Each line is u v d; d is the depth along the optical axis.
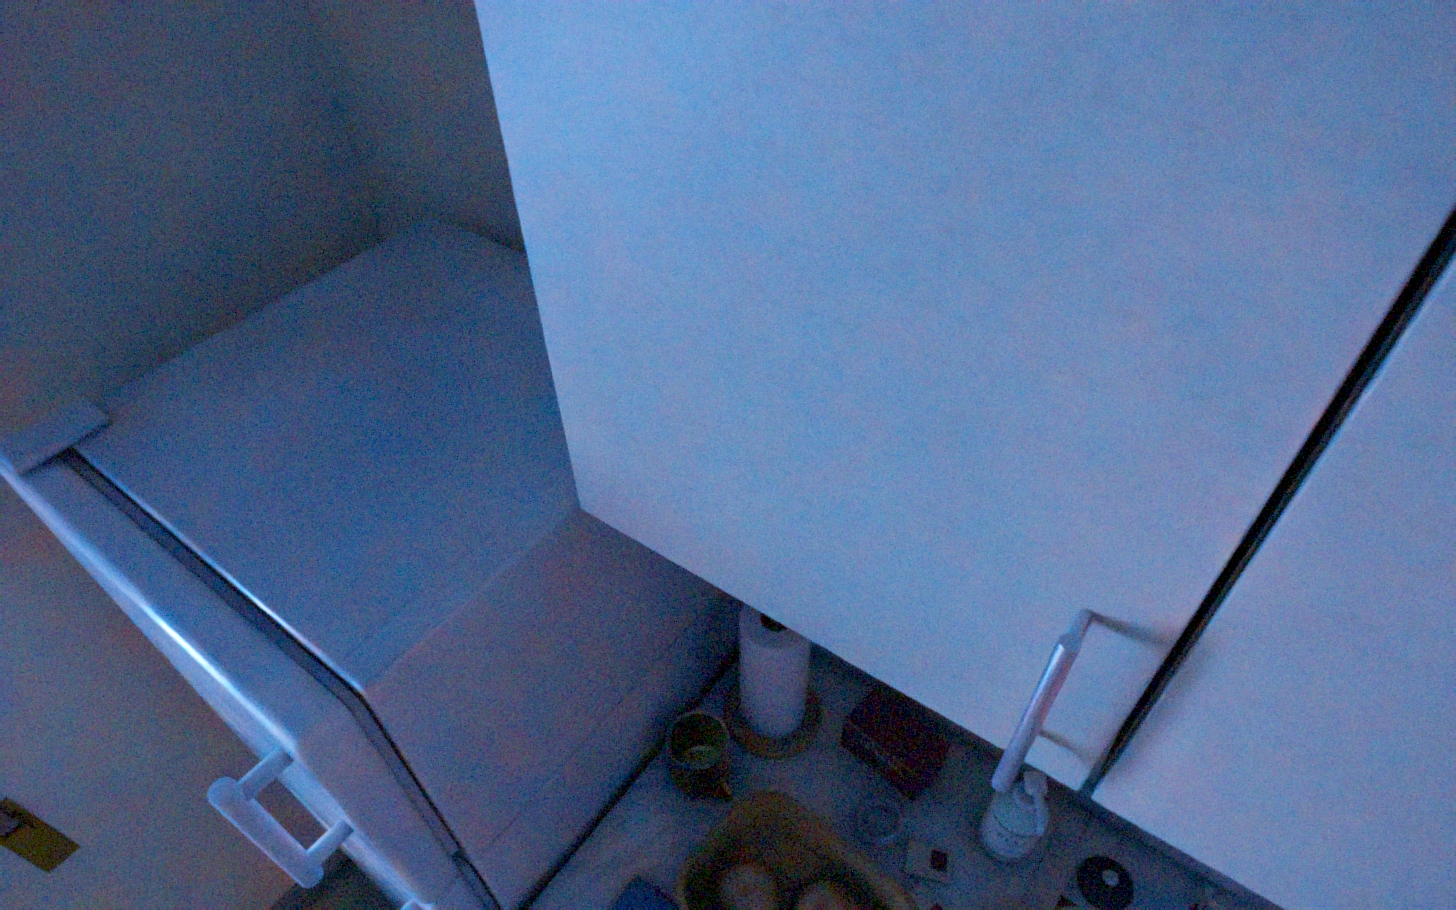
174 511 0.808
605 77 0.447
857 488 0.523
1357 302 0.296
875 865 1.020
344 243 1.330
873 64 0.353
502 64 0.488
